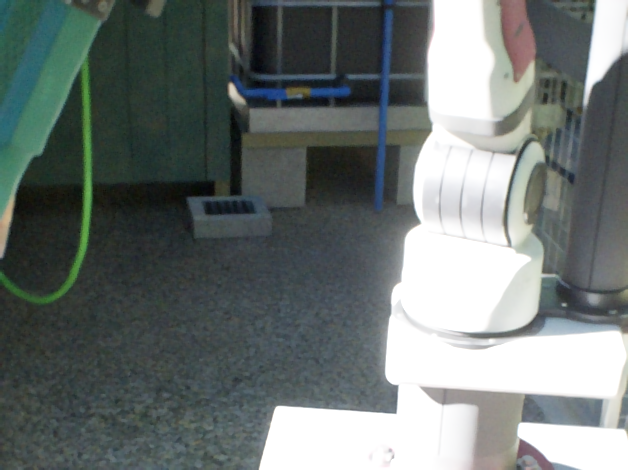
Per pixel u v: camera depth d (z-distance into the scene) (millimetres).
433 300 936
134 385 2831
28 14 520
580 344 940
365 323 3189
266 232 3710
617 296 983
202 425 2679
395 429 1101
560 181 3166
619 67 901
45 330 3073
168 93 3676
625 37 891
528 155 894
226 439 2630
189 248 3608
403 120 3883
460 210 906
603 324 975
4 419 2667
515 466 1035
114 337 3053
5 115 510
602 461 1158
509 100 854
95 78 3613
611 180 939
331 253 3619
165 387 2829
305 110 3804
